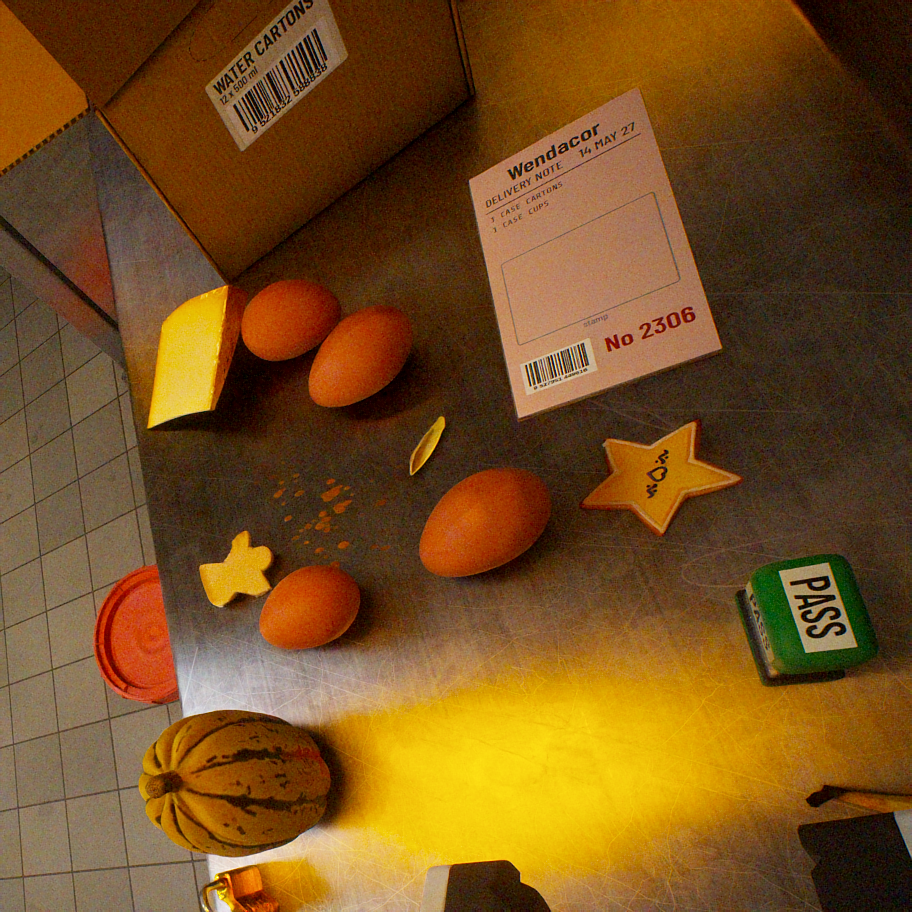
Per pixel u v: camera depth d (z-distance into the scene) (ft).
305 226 1.847
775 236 1.206
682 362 1.247
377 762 1.469
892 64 1.059
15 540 7.060
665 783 1.167
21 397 7.423
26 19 1.250
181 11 1.332
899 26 0.999
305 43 1.437
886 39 1.046
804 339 1.158
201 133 1.569
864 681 1.044
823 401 1.129
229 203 1.745
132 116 1.508
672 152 1.329
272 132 1.597
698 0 1.344
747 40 1.281
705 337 1.229
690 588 1.192
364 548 1.573
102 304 3.840
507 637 1.353
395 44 1.471
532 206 1.460
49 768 6.139
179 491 1.968
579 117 1.450
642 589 1.233
